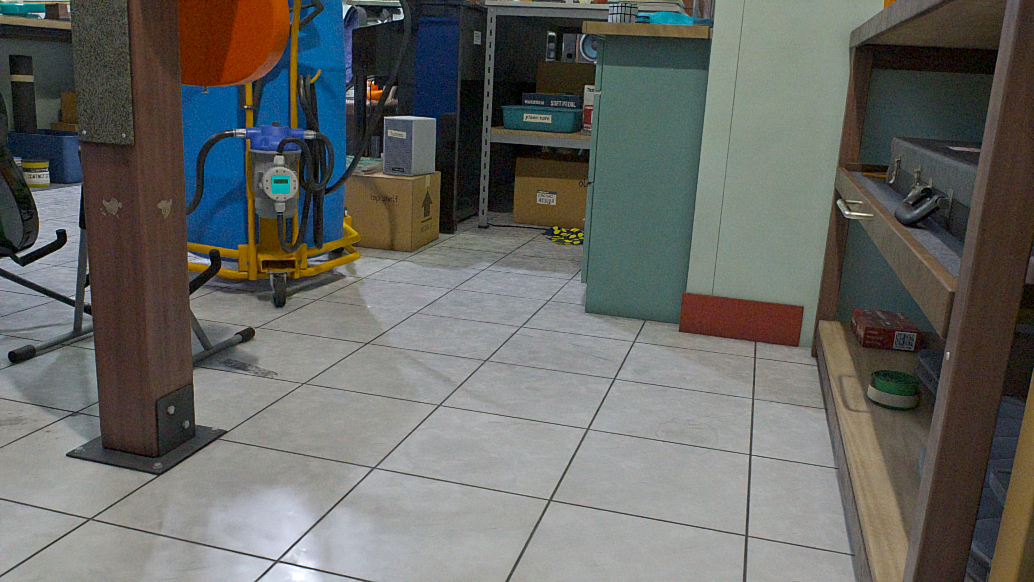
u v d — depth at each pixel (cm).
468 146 405.0
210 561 114.0
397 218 313.2
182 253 141.7
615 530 127.7
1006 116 69.5
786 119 213.9
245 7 142.3
